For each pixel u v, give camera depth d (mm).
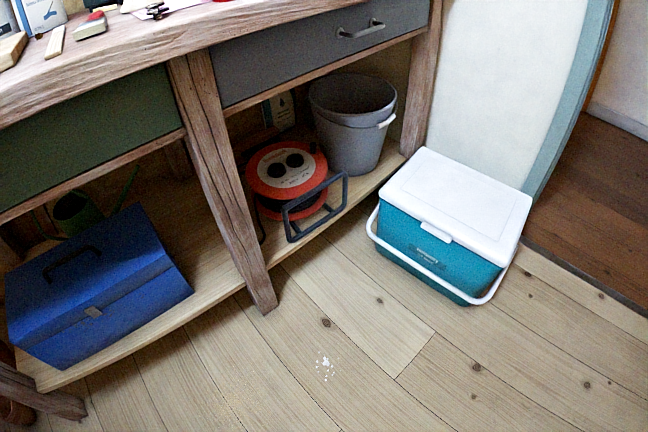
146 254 547
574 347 502
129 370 615
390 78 1082
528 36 630
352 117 803
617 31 1145
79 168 331
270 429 504
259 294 711
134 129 367
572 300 628
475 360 583
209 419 521
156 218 864
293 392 589
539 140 696
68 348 433
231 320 775
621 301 540
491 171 864
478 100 822
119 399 533
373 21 588
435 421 469
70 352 438
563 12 533
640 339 396
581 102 585
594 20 468
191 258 740
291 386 603
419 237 749
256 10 376
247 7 366
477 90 813
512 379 502
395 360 634
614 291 582
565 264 741
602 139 1232
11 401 352
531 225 916
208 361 664
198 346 702
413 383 571
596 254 726
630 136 1199
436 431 446
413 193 773
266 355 682
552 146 656
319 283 870
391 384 579
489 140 836
